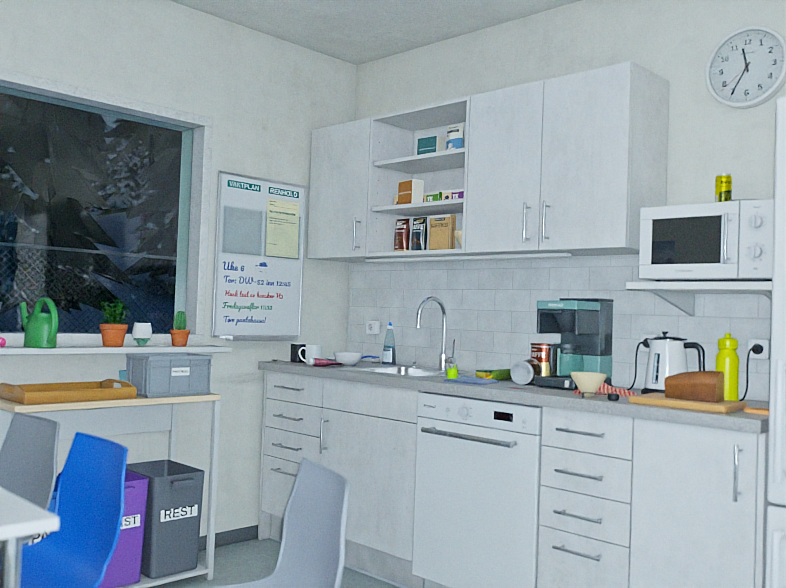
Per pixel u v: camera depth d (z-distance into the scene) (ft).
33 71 10.416
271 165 13.244
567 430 8.811
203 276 12.286
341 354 12.636
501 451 9.562
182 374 10.724
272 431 12.860
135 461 11.506
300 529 6.387
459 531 9.966
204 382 10.976
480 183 11.068
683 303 9.650
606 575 8.551
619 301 10.626
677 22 10.255
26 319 10.397
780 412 6.979
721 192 9.357
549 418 9.149
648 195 9.874
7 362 10.207
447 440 10.173
